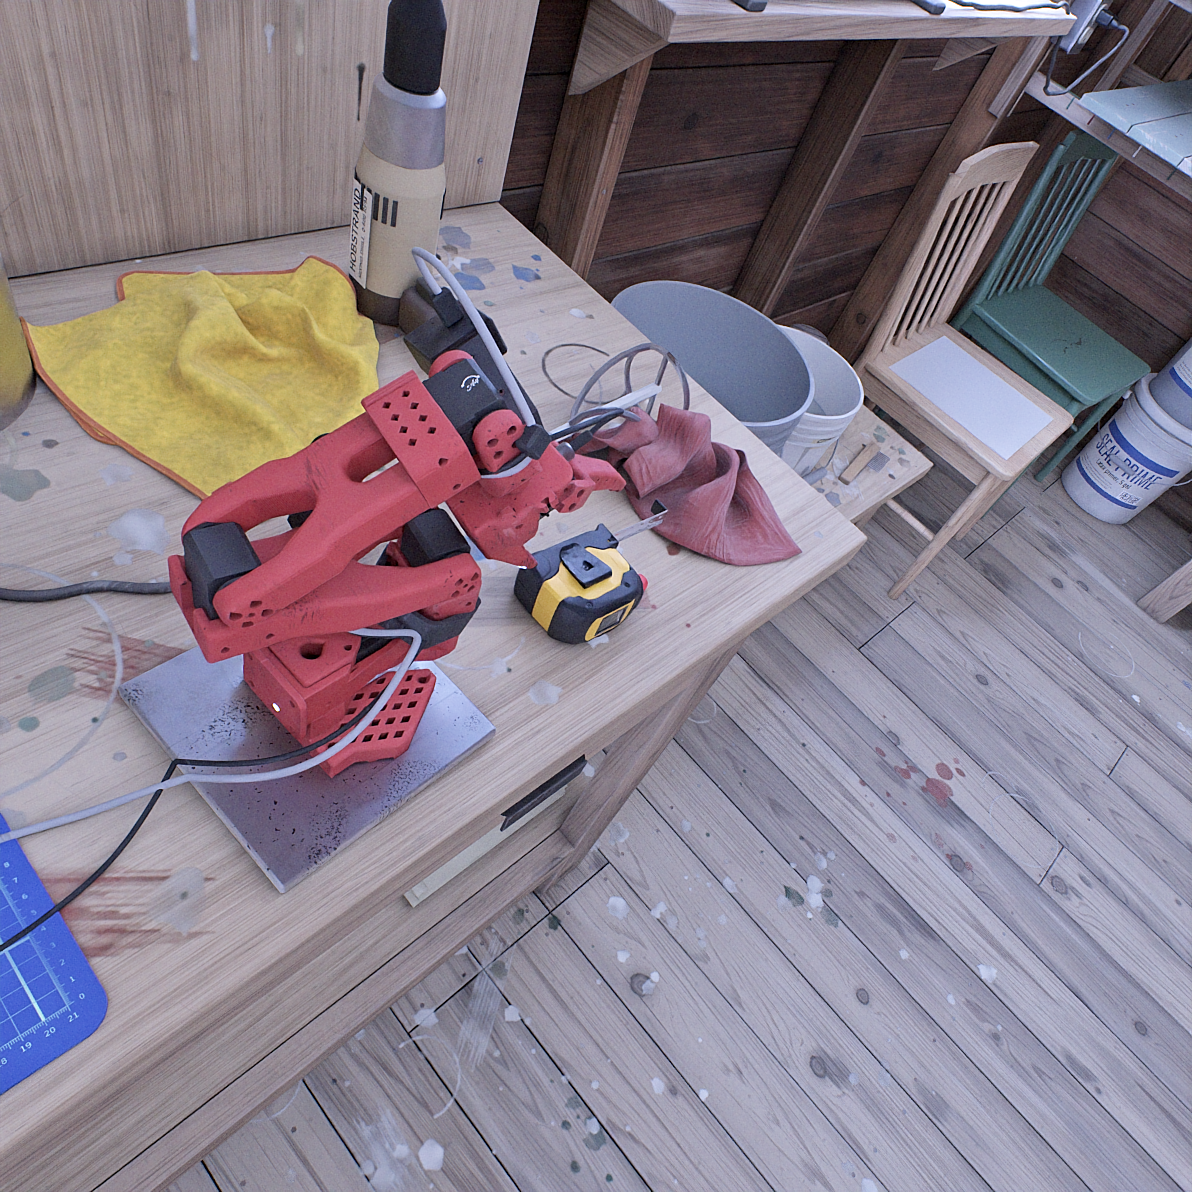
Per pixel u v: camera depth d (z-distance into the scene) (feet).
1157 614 7.968
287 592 1.204
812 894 5.146
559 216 3.699
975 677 6.767
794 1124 4.322
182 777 1.473
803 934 4.973
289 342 2.265
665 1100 4.206
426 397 1.228
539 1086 4.073
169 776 1.477
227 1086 3.130
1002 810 6.018
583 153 3.461
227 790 1.525
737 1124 4.240
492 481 1.346
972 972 5.167
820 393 4.970
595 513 2.303
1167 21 7.478
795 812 5.472
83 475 1.875
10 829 1.417
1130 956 5.597
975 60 5.635
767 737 5.764
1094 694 7.091
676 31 2.483
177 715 1.579
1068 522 8.578
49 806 1.456
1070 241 9.064
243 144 2.311
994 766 6.249
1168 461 8.095
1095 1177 4.638
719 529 2.319
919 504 7.967
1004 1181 4.474
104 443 1.944
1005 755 6.351
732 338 4.094
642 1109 4.149
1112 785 6.508
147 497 1.893
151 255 2.359
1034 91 5.756
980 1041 4.912
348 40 2.304
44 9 1.807
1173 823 6.460
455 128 2.752
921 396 6.173
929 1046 4.796
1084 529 8.591
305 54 2.252
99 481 1.879
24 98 1.896
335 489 1.216
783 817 5.421
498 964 4.350
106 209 2.188
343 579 1.350
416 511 1.255
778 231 5.188
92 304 2.192
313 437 2.126
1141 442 8.133
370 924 3.597
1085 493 8.723
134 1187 2.864
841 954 4.971
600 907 4.694
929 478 8.278
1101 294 9.074
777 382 4.013
